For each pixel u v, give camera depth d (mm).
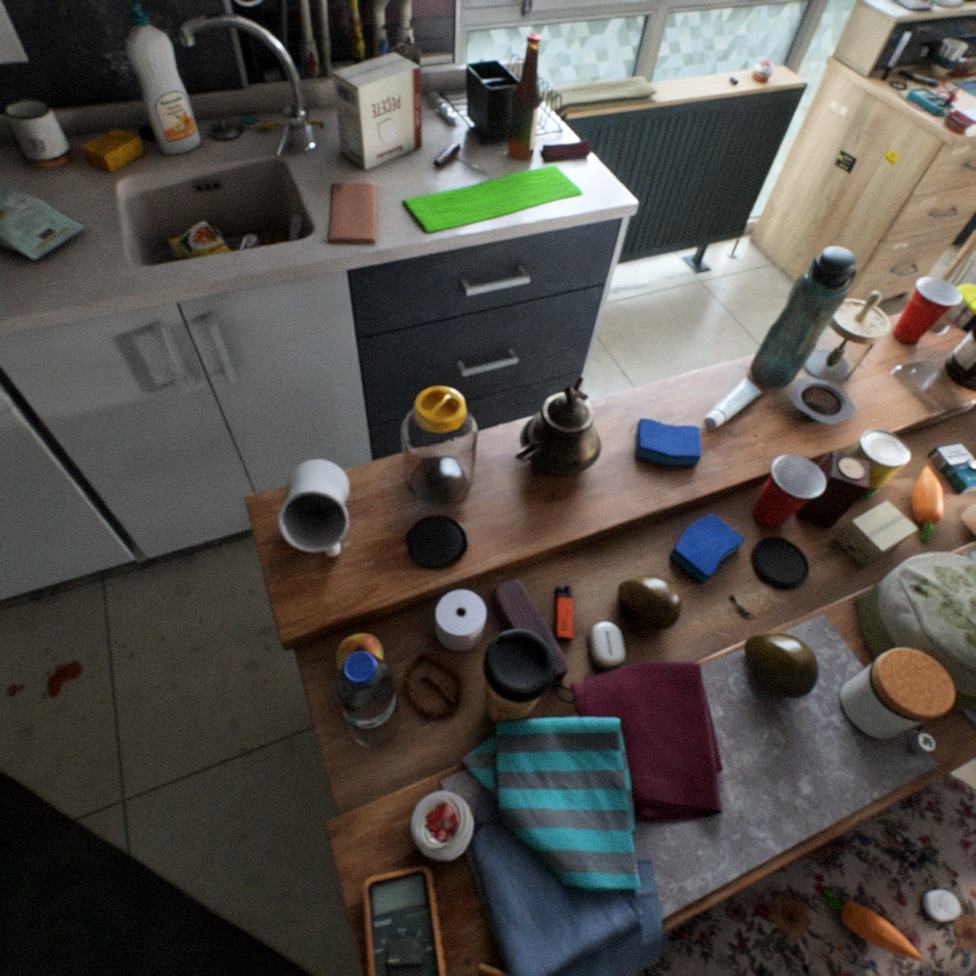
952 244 3010
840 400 1112
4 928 1294
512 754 753
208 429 1425
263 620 1713
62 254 1148
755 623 923
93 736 1518
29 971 1258
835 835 736
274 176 1415
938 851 1090
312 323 1312
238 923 1328
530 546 931
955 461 1102
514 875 678
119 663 1621
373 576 886
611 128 2038
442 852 663
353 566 893
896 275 2537
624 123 2043
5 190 1154
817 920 1020
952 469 1093
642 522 991
